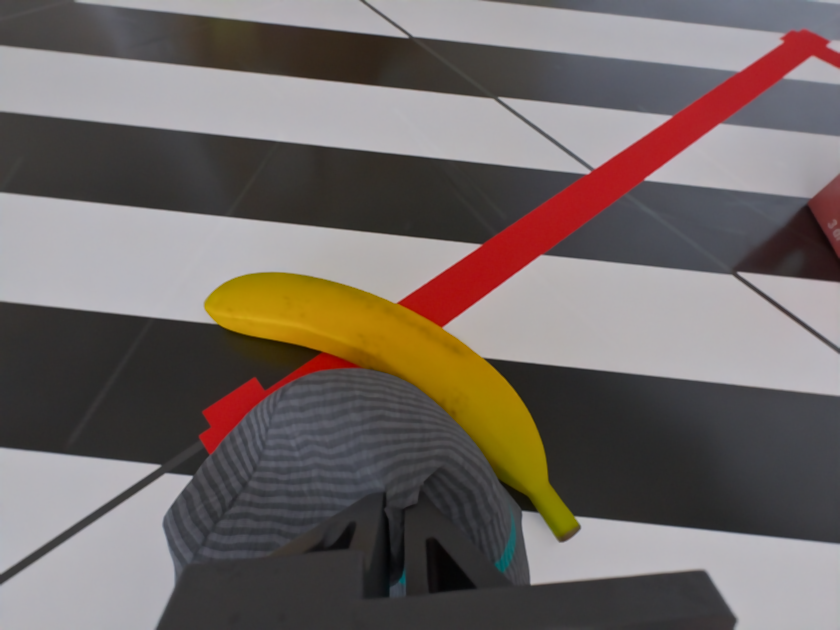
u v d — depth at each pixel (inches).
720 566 6.74
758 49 14.23
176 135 10.78
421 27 13.78
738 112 12.49
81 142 10.48
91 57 12.12
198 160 10.40
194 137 10.78
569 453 7.46
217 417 7.43
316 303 7.30
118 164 10.19
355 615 2.66
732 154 11.57
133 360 7.86
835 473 7.54
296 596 2.78
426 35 13.58
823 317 9.14
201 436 7.26
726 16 15.18
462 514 4.99
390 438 5.07
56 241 9.04
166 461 7.05
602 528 6.91
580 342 8.53
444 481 4.97
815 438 7.83
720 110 12.47
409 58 12.92
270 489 5.59
